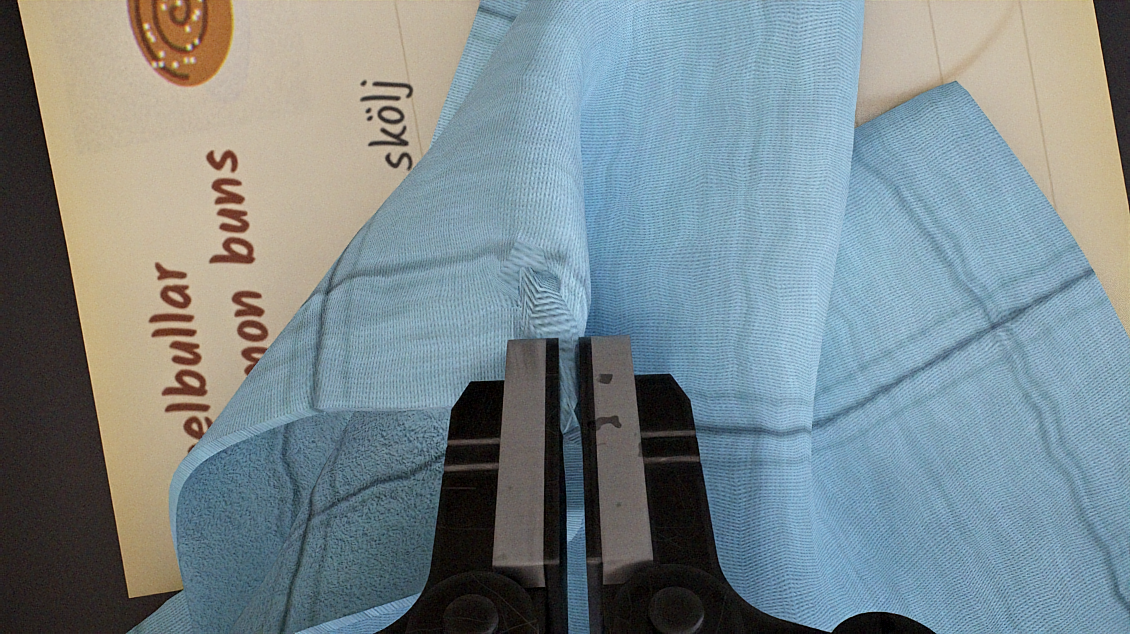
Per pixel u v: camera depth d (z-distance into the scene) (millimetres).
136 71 176
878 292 164
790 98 151
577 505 115
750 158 152
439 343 129
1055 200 167
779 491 142
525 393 103
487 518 94
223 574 162
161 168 176
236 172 175
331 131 174
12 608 181
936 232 163
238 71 175
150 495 178
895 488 164
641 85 160
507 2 167
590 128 161
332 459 152
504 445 97
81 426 180
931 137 162
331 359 136
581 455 107
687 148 157
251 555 163
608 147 161
